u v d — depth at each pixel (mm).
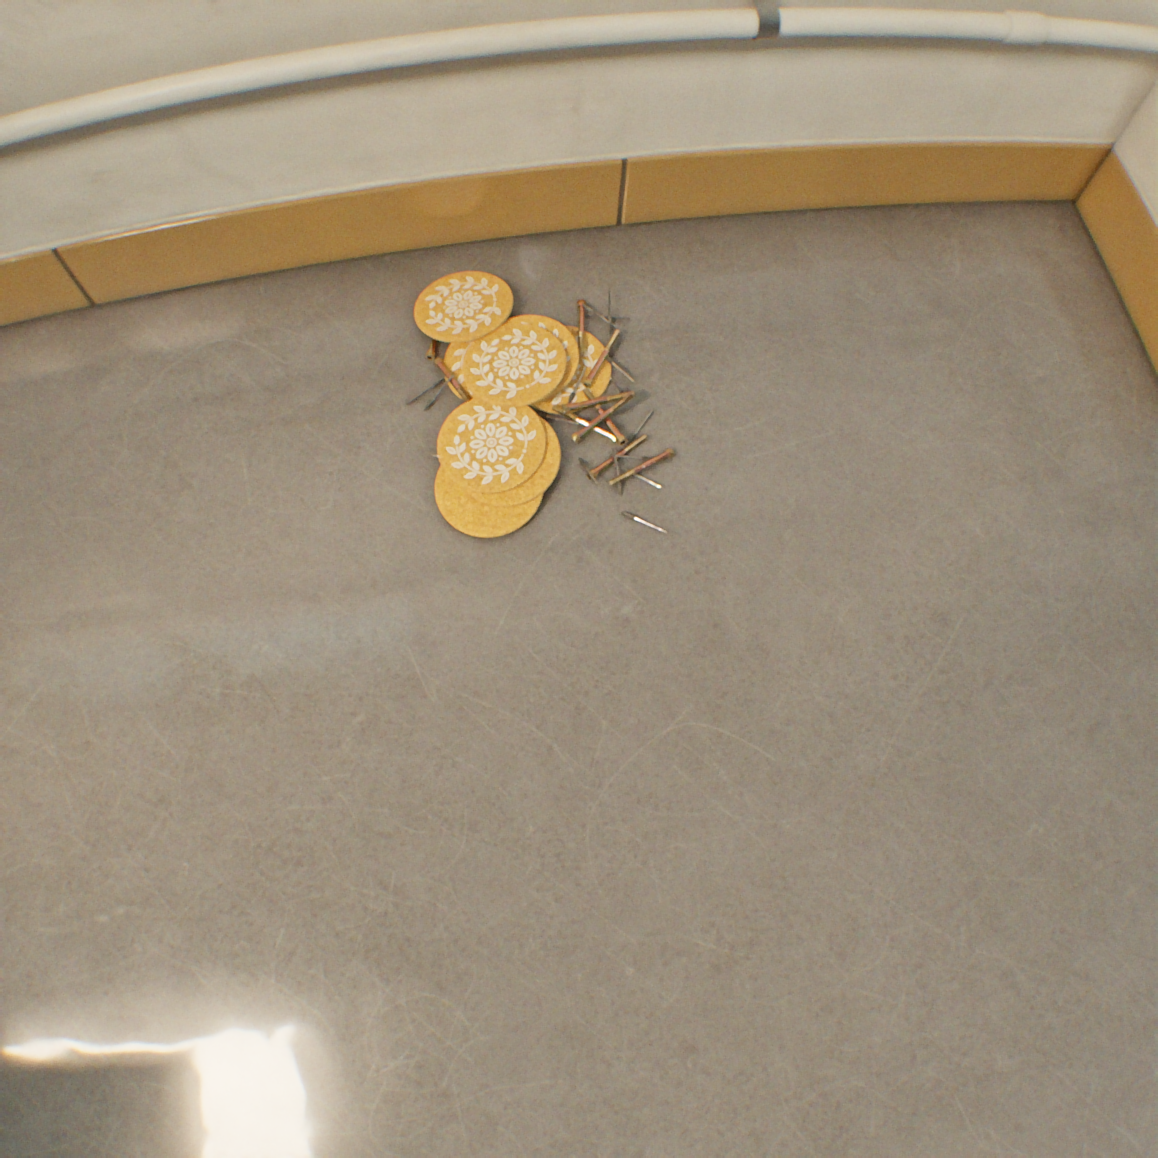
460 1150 621
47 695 729
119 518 786
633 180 843
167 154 709
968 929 685
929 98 788
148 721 725
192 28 596
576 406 815
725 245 907
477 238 889
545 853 700
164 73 628
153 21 580
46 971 650
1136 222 849
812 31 657
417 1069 641
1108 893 695
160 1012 645
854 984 670
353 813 706
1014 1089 640
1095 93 791
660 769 725
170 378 838
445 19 640
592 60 704
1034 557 798
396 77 686
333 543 784
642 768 725
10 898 668
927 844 708
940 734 740
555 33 634
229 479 802
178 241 803
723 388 847
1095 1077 641
